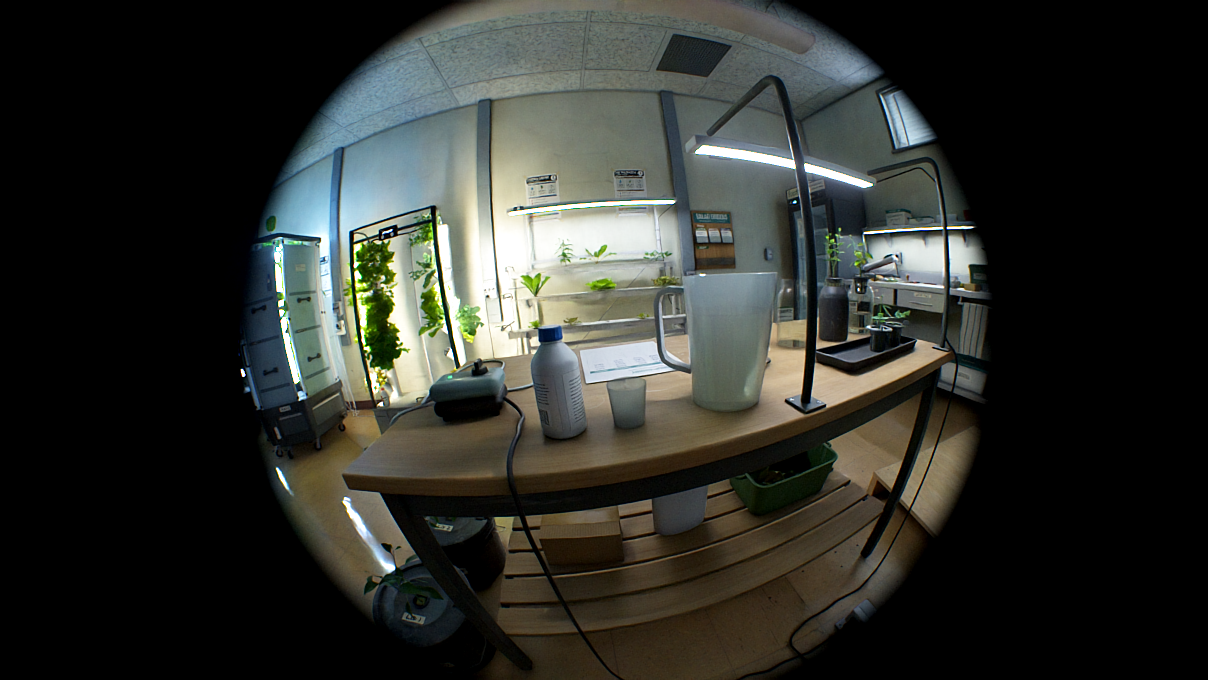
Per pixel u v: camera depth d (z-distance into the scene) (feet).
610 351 2.582
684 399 1.477
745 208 8.713
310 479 3.680
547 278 7.257
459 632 1.296
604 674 1.468
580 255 7.997
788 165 1.885
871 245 7.054
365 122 5.289
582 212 7.983
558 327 1.164
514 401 1.637
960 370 3.448
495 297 7.753
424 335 7.849
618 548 2.165
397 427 1.296
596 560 2.185
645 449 1.067
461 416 1.449
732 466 1.234
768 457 1.267
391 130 6.252
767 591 2.114
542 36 4.401
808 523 2.190
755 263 9.128
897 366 1.385
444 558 1.161
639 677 1.419
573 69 5.977
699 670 1.409
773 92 6.771
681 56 5.563
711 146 1.672
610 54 5.448
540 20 3.829
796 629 1.537
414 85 4.763
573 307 8.467
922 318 5.513
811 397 1.231
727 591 1.713
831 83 5.384
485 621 1.247
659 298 1.421
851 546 2.259
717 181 8.397
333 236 6.446
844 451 4.102
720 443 1.046
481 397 1.402
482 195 7.264
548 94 7.008
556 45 4.833
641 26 4.347
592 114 7.383
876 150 5.642
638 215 8.250
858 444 4.153
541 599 1.785
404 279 7.417
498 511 1.090
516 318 8.255
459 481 0.907
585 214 8.008
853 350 1.810
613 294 7.369
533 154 7.390
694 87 7.112
